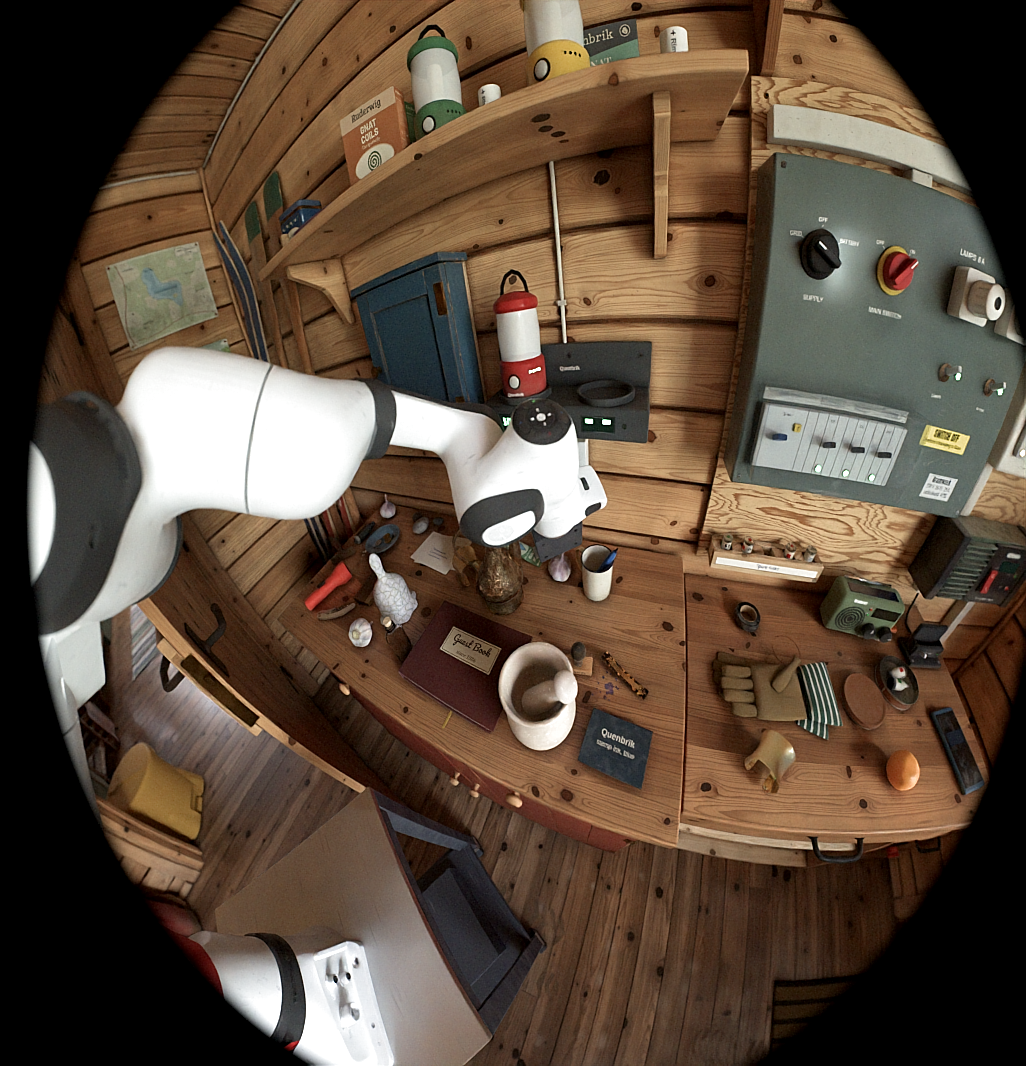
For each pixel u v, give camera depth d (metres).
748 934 0.503
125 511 0.086
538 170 0.390
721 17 0.184
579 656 0.456
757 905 0.554
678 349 0.460
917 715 0.294
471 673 0.486
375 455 0.302
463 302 0.528
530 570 0.689
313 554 1.339
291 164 0.486
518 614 0.601
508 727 0.435
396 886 0.302
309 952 0.179
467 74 0.332
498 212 0.447
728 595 0.614
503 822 0.911
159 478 0.114
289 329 0.789
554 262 0.463
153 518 0.117
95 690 0.091
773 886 0.576
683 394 0.494
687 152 0.306
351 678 0.517
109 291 0.389
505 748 0.411
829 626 0.475
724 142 0.279
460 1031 0.171
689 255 0.380
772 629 0.526
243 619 0.982
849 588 0.436
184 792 0.738
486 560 0.566
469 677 0.481
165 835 0.532
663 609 0.556
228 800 0.865
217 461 0.141
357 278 0.611
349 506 0.987
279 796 0.931
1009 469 0.187
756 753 0.347
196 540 0.792
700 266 0.382
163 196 0.459
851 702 0.360
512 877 0.772
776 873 0.601
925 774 0.226
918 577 0.375
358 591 0.684
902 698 0.327
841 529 0.459
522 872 0.782
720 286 0.384
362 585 0.698
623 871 0.744
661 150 0.256
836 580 0.469
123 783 0.507
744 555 0.533
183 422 0.121
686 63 0.159
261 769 1.008
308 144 0.450
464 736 0.429
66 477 0.052
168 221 0.504
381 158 0.337
